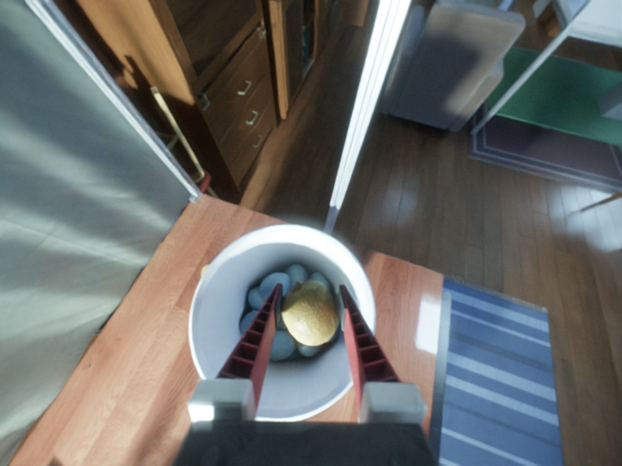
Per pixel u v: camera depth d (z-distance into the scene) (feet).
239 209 2.166
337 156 5.901
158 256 1.931
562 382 4.004
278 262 1.598
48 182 1.111
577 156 6.403
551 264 4.958
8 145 0.941
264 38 4.205
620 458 3.600
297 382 1.132
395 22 0.483
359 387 0.360
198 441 0.241
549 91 6.380
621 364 4.185
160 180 1.777
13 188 0.995
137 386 1.547
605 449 3.638
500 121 6.843
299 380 1.155
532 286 4.719
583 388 3.984
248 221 2.119
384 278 1.965
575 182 5.990
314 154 5.891
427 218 5.268
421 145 6.246
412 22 5.155
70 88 1.078
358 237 4.959
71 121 1.123
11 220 1.020
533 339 4.266
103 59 2.797
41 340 1.327
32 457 1.372
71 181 1.196
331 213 1.363
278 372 1.296
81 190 1.256
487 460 3.483
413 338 1.776
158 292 1.809
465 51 4.329
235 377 0.331
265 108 5.149
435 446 1.513
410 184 5.656
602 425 3.771
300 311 0.535
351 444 0.242
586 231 5.373
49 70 0.992
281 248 1.381
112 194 1.424
